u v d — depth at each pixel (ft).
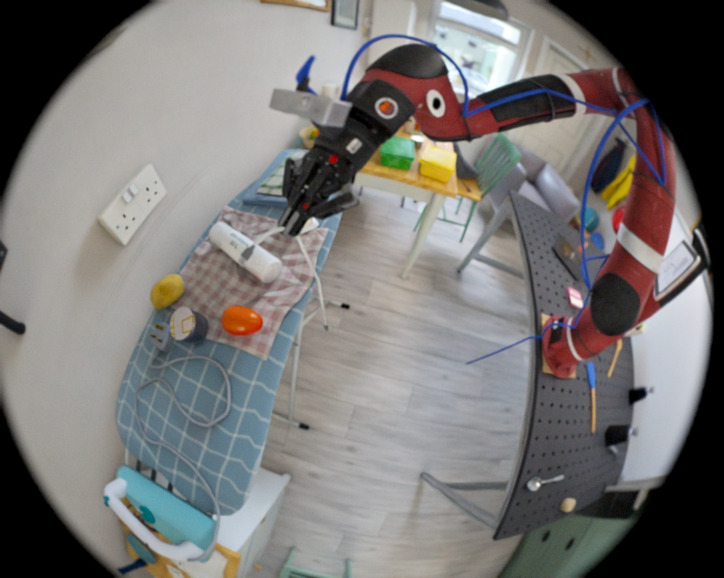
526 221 2.448
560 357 1.476
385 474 3.098
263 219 1.607
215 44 0.649
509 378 3.855
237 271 1.401
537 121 0.644
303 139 2.410
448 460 3.187
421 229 3.317
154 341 1.076
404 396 3.719
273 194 1.639
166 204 1.234
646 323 1.361
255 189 1.718
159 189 1.015
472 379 3.859
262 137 1.994
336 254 4.928
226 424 0.997
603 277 0.690
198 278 1.367
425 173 2.535
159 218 1.219
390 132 0.644
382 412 3.590
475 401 3.670
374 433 3.427
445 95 0.649
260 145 2.037
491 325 4.362
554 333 1.584
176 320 1.057
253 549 1.222
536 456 1.212
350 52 2.572
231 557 0.694
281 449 3.217
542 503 0.952
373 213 5.550
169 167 1.101
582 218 0.583
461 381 3.843
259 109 1.682
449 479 3.013
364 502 2.847
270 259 1.242
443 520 2.600
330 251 4.957
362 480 3.043
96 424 0.734
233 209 1.660
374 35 2.654
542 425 1.339
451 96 0.662
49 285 0.403
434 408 3.627
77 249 0.587
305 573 1.556
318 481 3.003
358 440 3.366
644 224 0.302
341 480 3.033
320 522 2.619
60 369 0.484
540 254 2.192
